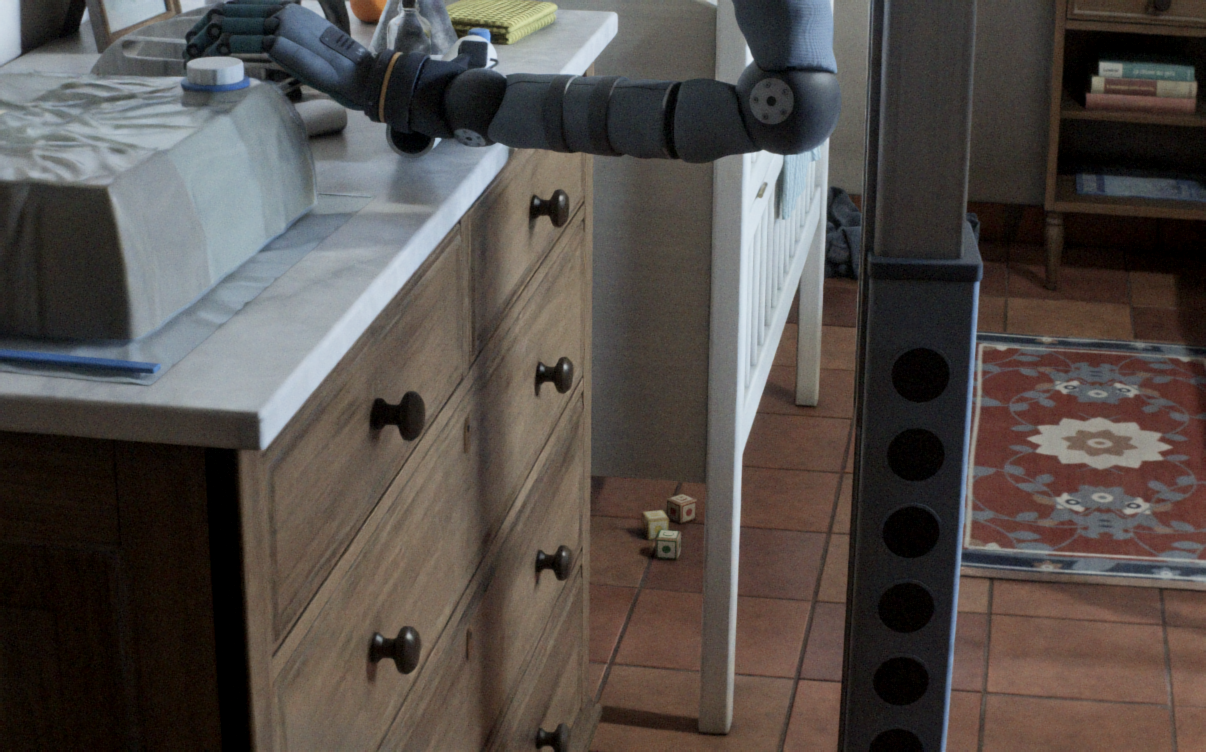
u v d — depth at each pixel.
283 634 1.571
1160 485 3.801
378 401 1.772
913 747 2.194
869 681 2.175
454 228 1.995
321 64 1.891
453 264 1.994
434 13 2.333
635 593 3.441
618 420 2.926
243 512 1.464
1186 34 4.570
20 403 1.445
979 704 3.104
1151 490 3.782
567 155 2.477
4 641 1.529
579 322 2.614
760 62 1.776
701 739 3.020
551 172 2.396
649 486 3.819
